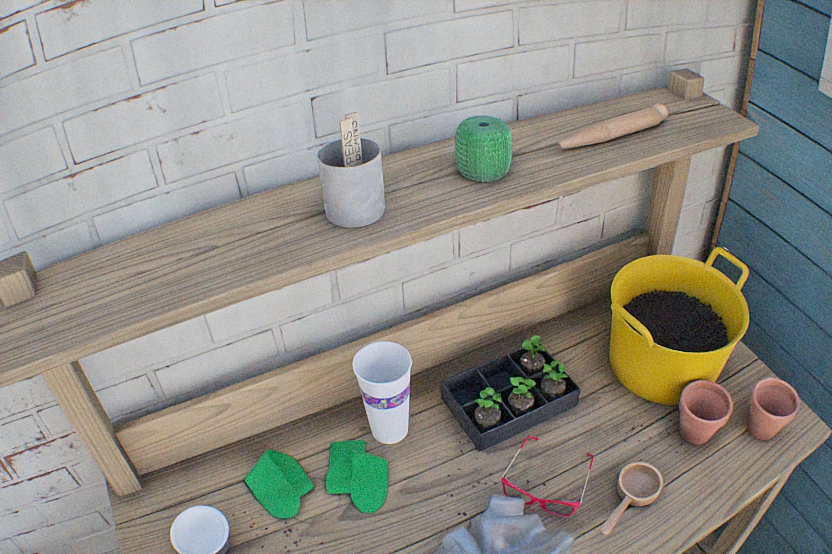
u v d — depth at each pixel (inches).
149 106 30.46
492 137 32.83
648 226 51.31
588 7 38.77
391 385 38.82
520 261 49.65
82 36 26.58
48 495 41.51
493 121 33.90
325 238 31.39
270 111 33.93
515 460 41.65
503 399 44.76
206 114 32.26
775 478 38.35
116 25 27.14
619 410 44.15
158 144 31.98
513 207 33.62
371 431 44.13
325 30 32.54
